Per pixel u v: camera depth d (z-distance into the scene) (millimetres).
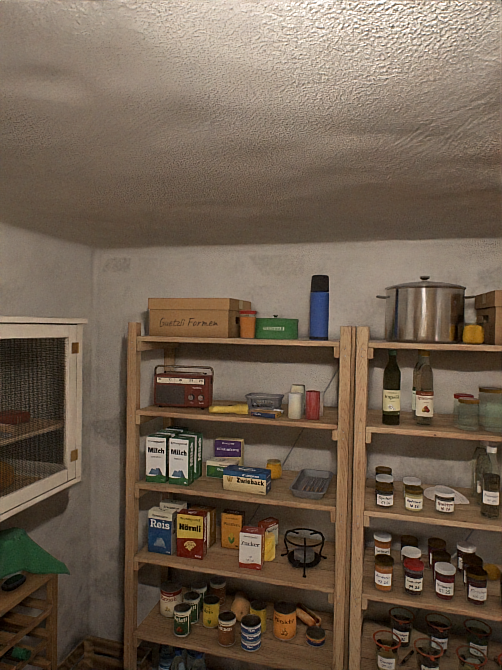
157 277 2419
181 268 2384
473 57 682
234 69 726
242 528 1979
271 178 1253
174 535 2063
